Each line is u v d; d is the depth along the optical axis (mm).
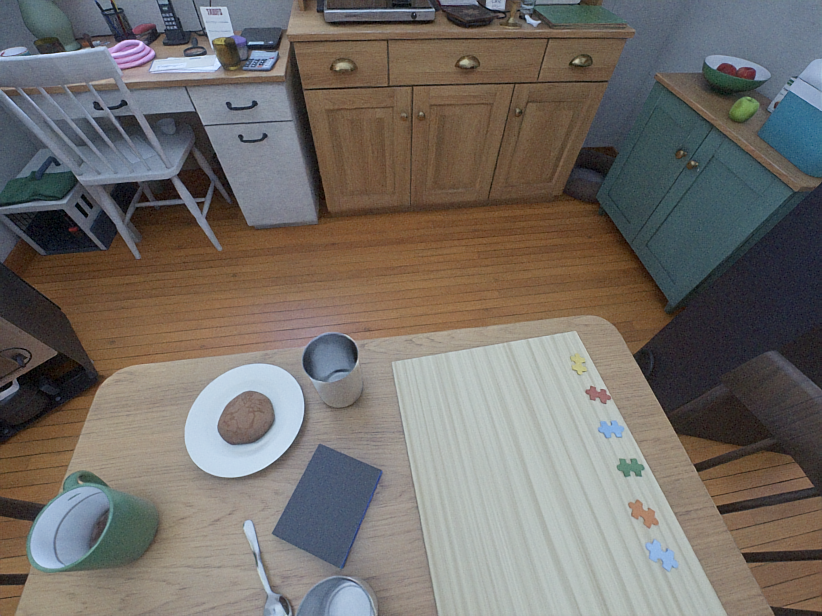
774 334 821
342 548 428
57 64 1012
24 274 1632
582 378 581
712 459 577
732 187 1220
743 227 1191
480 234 1886
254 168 1534
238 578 418
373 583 420
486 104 1512
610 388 579
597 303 1637
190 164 1973
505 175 1814
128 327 1481
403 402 548
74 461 487
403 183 1763
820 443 441
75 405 1278
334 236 1842
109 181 1375
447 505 467
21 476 1132
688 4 1656
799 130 1042
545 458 505
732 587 425
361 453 508
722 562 441
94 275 1641
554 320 656
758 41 1382
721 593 422
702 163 1313
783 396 469
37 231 1598
